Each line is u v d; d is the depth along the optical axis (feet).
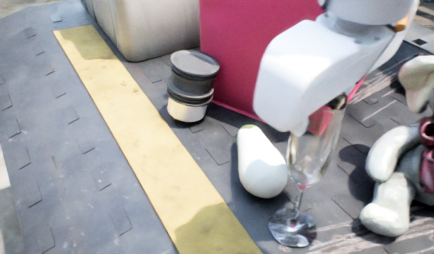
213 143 2.326
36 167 2.318
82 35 3.314
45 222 2.035
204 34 2.325
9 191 5.185
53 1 9.828
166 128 2.398
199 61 2.320
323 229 1.860
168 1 2.860
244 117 2.521
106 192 2.066
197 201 1.960
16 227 4.763
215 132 2.404
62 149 2.367
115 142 2.328
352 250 1.782
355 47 1.023
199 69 2.241
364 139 2.362
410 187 1.893
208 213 1.904
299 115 1.105
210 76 2.243
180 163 2.166
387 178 1.889
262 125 2.459
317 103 1.153
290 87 1.000
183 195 1.990
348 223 1.888
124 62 3.036
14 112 2.723
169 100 2.401
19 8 9.456
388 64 3.020
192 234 1.813
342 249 1.784
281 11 1.966
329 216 1.925
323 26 1.085
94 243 1.880
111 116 2.485
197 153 2.259
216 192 2.006
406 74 1.880
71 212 2.036
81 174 2.195
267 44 2.121
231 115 2.536
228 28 2.191
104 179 2.124
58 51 3.145
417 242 1.827
